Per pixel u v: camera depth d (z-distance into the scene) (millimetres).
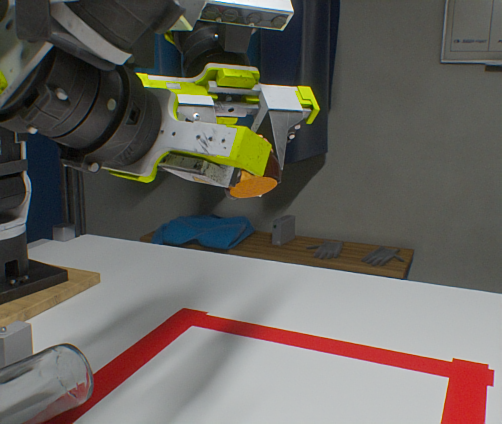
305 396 567
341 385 588
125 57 321
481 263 2316
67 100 308
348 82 2357
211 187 2688
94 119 338
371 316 753
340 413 540
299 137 2047
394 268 2137
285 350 659
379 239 2448
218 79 537
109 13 296
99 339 680
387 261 2217
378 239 2450
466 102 2210
